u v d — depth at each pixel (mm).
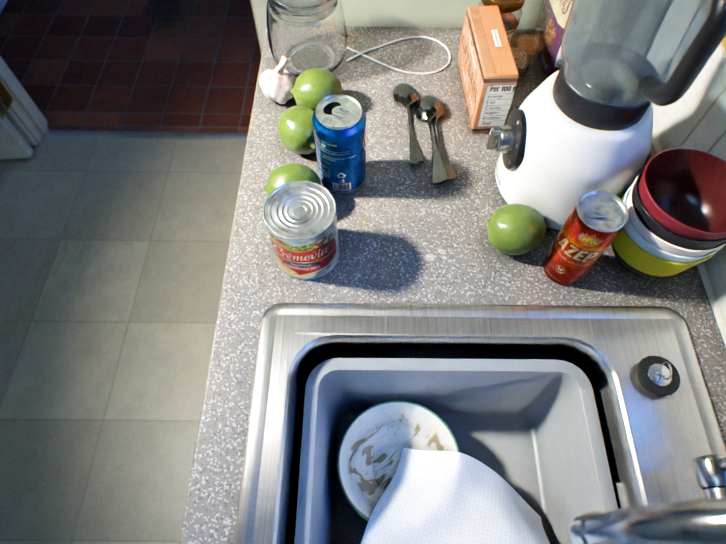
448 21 847
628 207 558
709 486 454
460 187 690
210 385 552
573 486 581
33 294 1621
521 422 700
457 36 846
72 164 1884
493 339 586
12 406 1447
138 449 1394
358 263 630
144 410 1446
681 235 513
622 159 553
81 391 1470
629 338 582
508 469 670
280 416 535
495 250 641
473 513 581
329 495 620
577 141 545
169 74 2129
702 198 575
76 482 1351
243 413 538
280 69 727
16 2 2354
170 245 1716
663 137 718
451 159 714
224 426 531
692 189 579
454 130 741
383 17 841
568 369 590
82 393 1467
